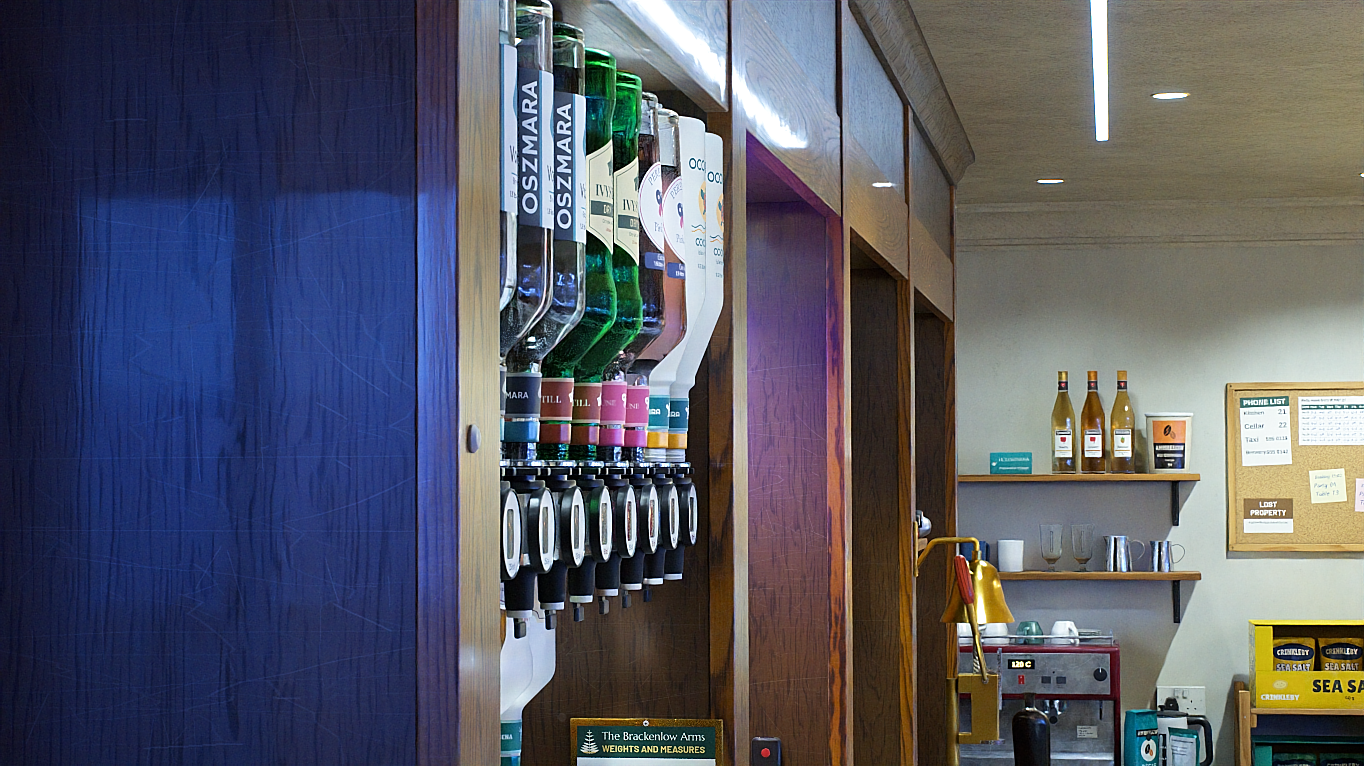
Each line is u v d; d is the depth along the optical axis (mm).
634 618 2897
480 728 1715
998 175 7653
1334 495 8363
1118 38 5228
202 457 1695
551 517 2107
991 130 6637
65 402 1710
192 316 1699
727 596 2880
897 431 5466
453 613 1663
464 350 1682
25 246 1717
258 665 1685
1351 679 7987
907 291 5469
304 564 1682
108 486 1704
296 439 1686
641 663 2895
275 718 1682
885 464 5468
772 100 3275
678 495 2717
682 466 2804
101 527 1703
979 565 5450
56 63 1718
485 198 1743
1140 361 8481
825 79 3954
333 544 1680
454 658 1662
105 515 1703
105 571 1702
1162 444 8292
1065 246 8512
